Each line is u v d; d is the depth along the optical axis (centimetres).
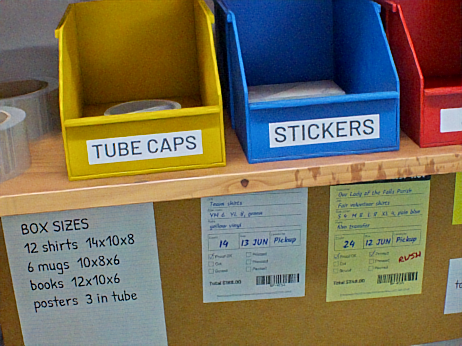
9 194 71.7
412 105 77.8
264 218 111.4
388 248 115.2
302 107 74.1
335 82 99.0
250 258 113.2
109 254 110.5
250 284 114.5
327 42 97.7
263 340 117.9
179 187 73.1
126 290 112.6
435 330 121.0
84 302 112.5
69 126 71.3
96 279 111.6
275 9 95.6
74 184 73.1
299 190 110.6
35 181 74.4
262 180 73.8
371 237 114.3
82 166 73.5
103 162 73.6
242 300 115.3
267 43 96.9
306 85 93.6
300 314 117.2
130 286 112.5
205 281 113.5
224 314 115.7
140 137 73.2
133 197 72.9
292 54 97.7
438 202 113.8
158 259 111.7
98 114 92.6
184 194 73.4
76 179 73.8
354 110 74.8
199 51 91.6
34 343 113.8
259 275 114.2
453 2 97.7
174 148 73.9
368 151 76.3
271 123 74.3
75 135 72.5
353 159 75.0
